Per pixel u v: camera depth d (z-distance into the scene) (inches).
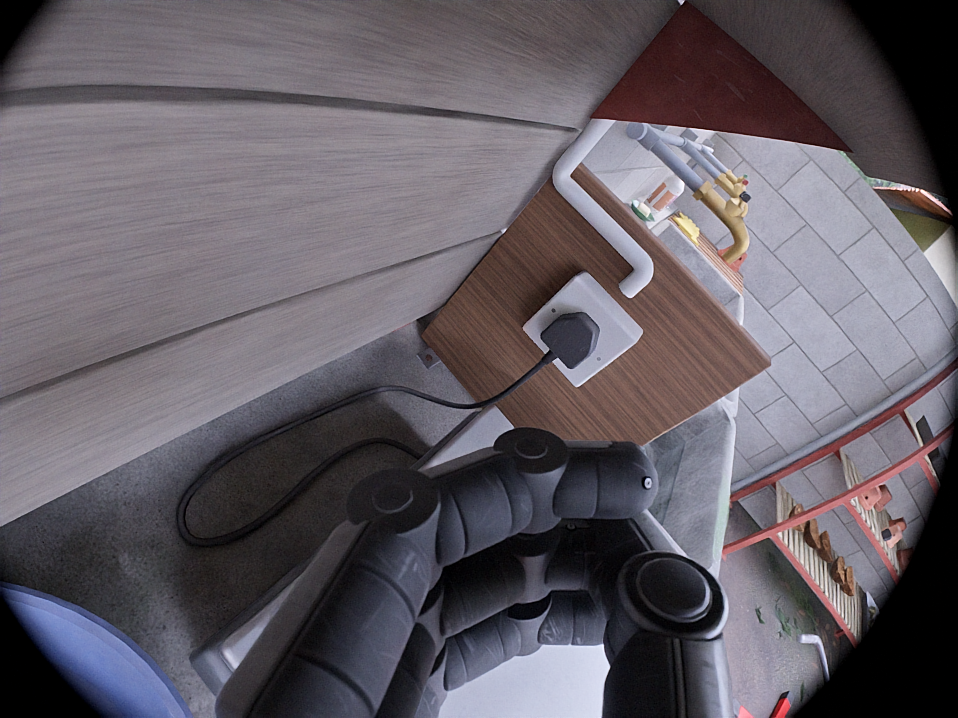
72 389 7.40
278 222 8.25
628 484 4.58
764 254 79.69
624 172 44.00
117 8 3.62
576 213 17.43
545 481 4.58
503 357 21.44
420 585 3.69
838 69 6.82
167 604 11.45
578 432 20.39
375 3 5.76
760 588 80.31
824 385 79.69
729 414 36.75
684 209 85.40
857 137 9.59
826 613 88.39
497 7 7.52
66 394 7.37
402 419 20.08
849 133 10.00
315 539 14.91
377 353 21.71
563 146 16.45
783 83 11.81
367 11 5.78
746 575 80.41
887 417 70.88
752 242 80.29
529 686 11.08
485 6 7.30
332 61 6.10
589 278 17.44
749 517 94.30
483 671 5.25
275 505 14.68
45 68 3.51
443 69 7.97
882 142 7.94
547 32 9.28
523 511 4.49
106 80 4.11
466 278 21.81
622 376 18.40
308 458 16.60
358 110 7.48
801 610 83.32
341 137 7.62
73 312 6.19
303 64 5.79
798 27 6.78
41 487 8.89
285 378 15.00
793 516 71.61
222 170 6.31
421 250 14.67
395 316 18.37
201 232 6.99
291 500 15.30
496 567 4.91
